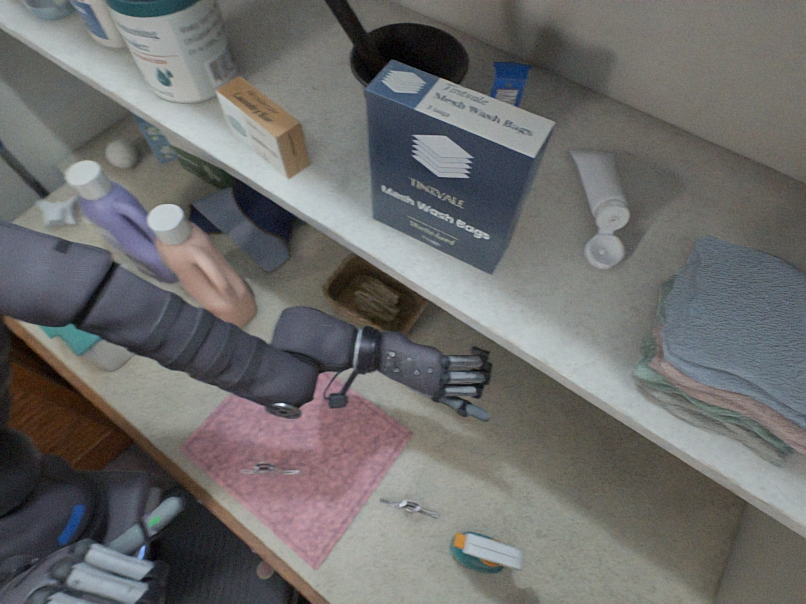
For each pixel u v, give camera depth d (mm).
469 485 850
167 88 594
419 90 382
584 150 582
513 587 777
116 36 650
